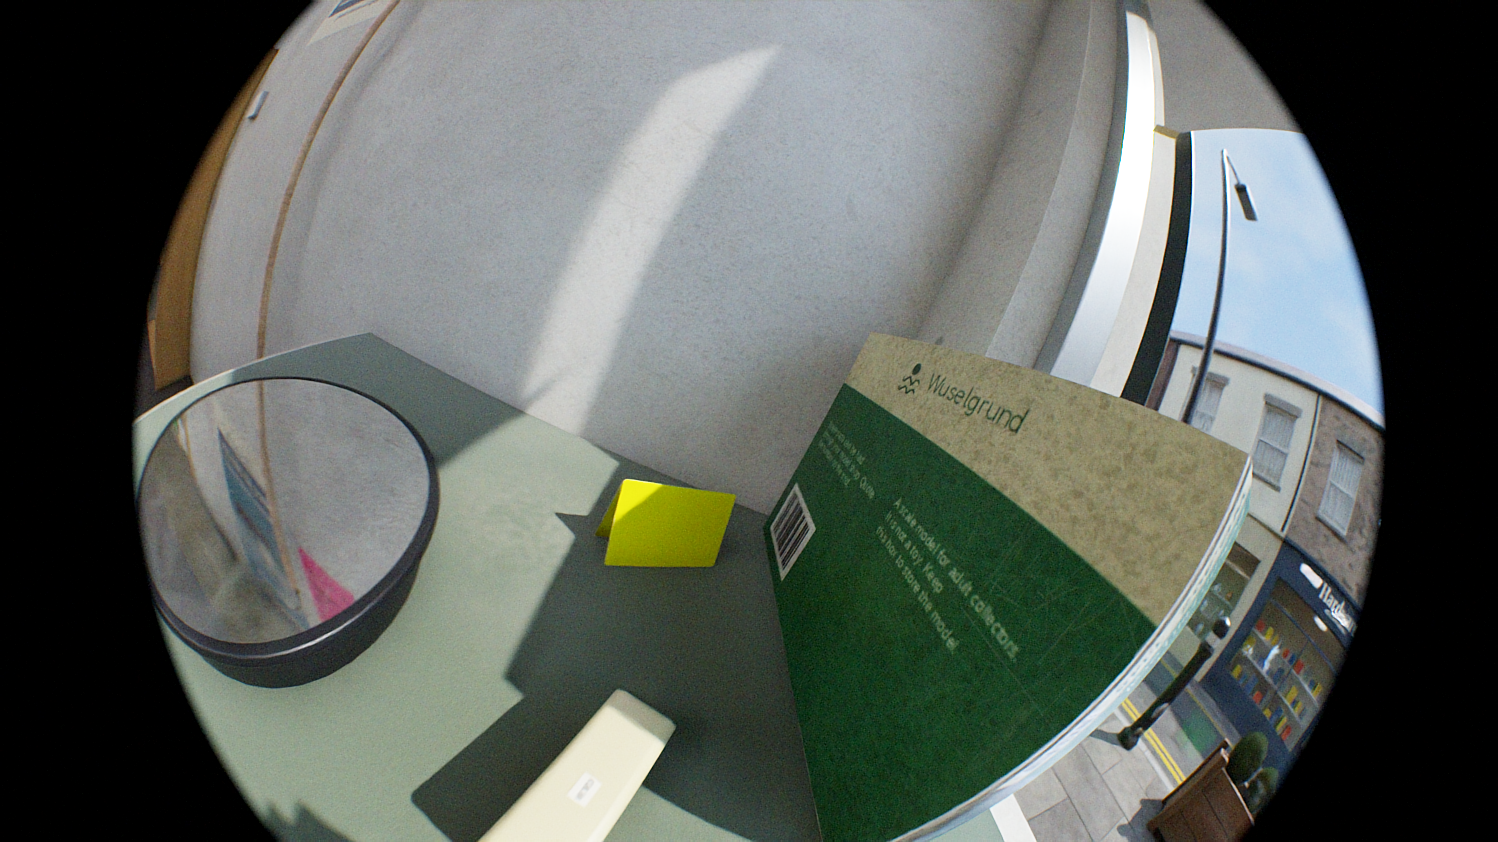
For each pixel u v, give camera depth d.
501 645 0.172
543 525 0.286
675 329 0.432
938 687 0.143
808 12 0.288
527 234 0.369
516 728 0.133
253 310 0.263
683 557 0.332
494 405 0.407
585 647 0.207
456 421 0.334
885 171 0.384
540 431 0.416
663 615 0.268
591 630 0.221
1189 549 0.065
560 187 0.355
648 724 0.130
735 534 0.432
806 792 0.169
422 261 0.352
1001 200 0.355
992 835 0.144
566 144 0.335
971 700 0.123
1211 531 0.059
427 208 0.327
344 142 0.226
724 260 0.410
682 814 0.131
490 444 0.338
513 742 0.125
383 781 0.059
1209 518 0.061
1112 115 0.218
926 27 0.295
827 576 0.284
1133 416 0.104
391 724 0.087
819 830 0.143
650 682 0.207
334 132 0.205
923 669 0.157
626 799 0.094
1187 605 0.067
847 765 0.161
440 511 0.227
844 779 0.156
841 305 0.440
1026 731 0.092
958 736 0.117
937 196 0.398
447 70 0.241
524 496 0.303
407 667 0.119
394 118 0.248
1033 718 0.093
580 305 0.409
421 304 0.373
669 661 0.230
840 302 0.439
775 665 0.270
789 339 0.449
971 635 0.143
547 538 0.276
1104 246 0.260
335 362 0.261
